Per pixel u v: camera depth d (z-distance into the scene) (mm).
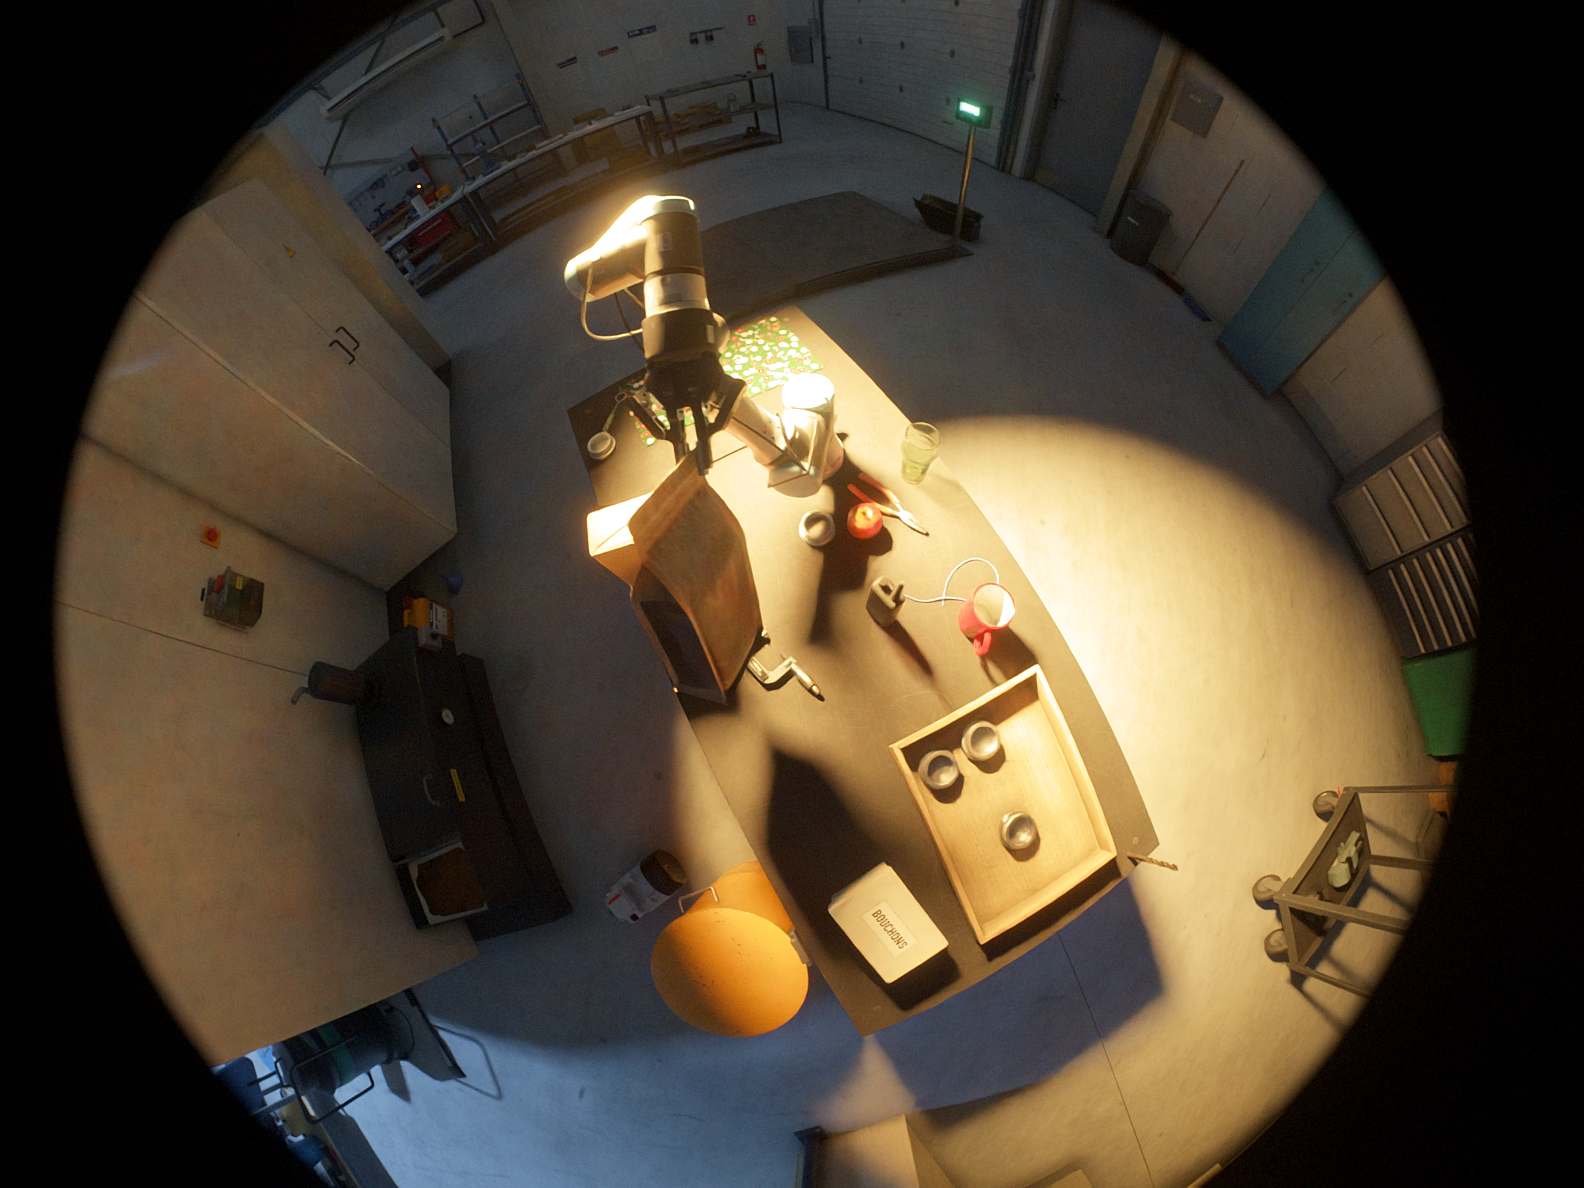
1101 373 1844
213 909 414
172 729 504
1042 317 1999
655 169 3341
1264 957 873
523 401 2245
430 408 1910
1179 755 1301
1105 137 1650
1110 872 605
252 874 590
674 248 333
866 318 2090
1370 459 1112
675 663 548
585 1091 1176
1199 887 1109
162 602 551
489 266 3094
